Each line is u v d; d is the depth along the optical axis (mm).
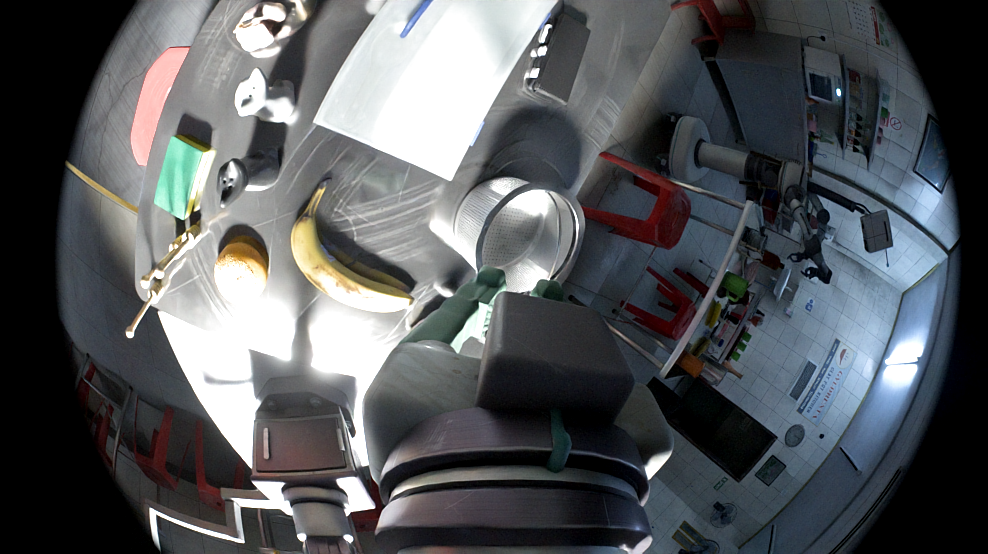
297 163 256
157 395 583
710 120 1869
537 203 433
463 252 378
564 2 314
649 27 396
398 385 66
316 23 196
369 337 383
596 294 1868
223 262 219
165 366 626
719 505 2632
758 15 982
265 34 153
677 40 1382
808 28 685
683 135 1408
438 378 73
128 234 404
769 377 3032
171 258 147
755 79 1311
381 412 59
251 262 243
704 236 2473
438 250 387
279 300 297
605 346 65
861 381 1596
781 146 1722
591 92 400
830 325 2406
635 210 1747
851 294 2176
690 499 3098
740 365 3497
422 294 400
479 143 355
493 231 416
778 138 1672
